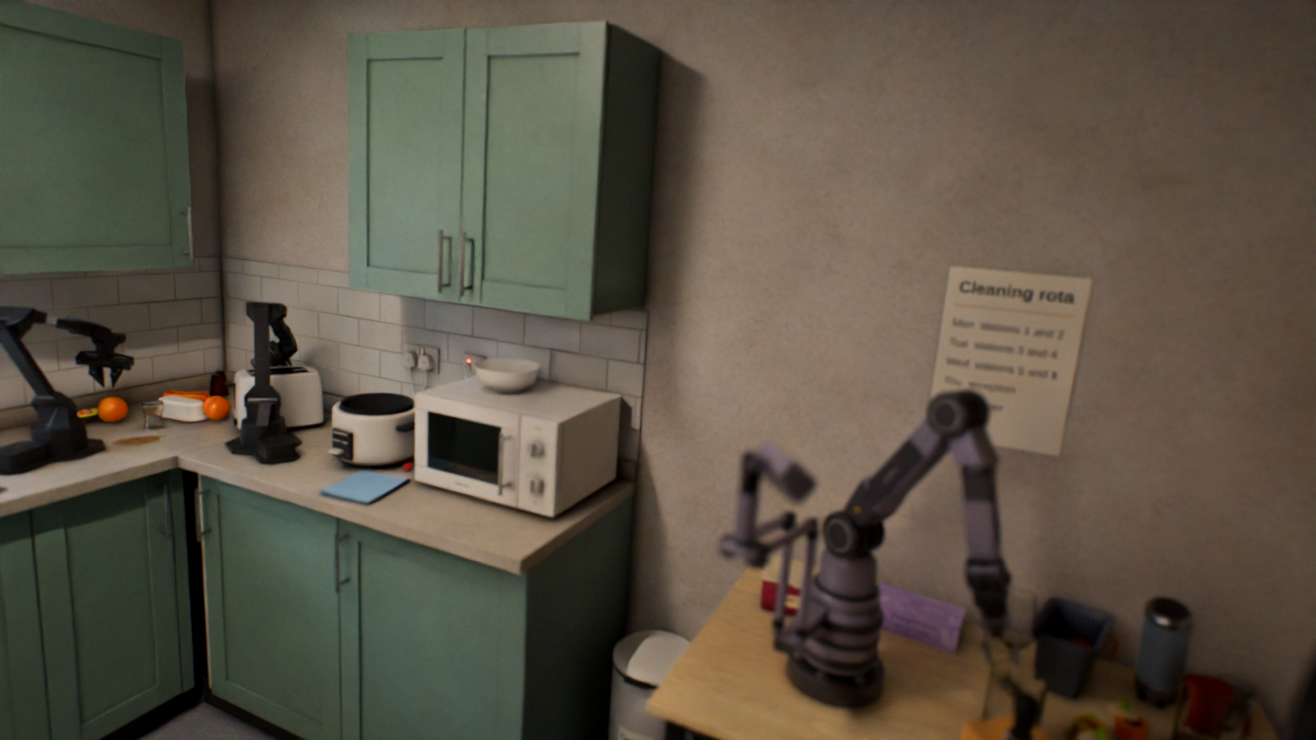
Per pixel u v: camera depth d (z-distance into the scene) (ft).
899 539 6.381
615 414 7.087
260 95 8.828
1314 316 4.977
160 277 8.860
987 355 5.854
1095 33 5.247
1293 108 4.865
